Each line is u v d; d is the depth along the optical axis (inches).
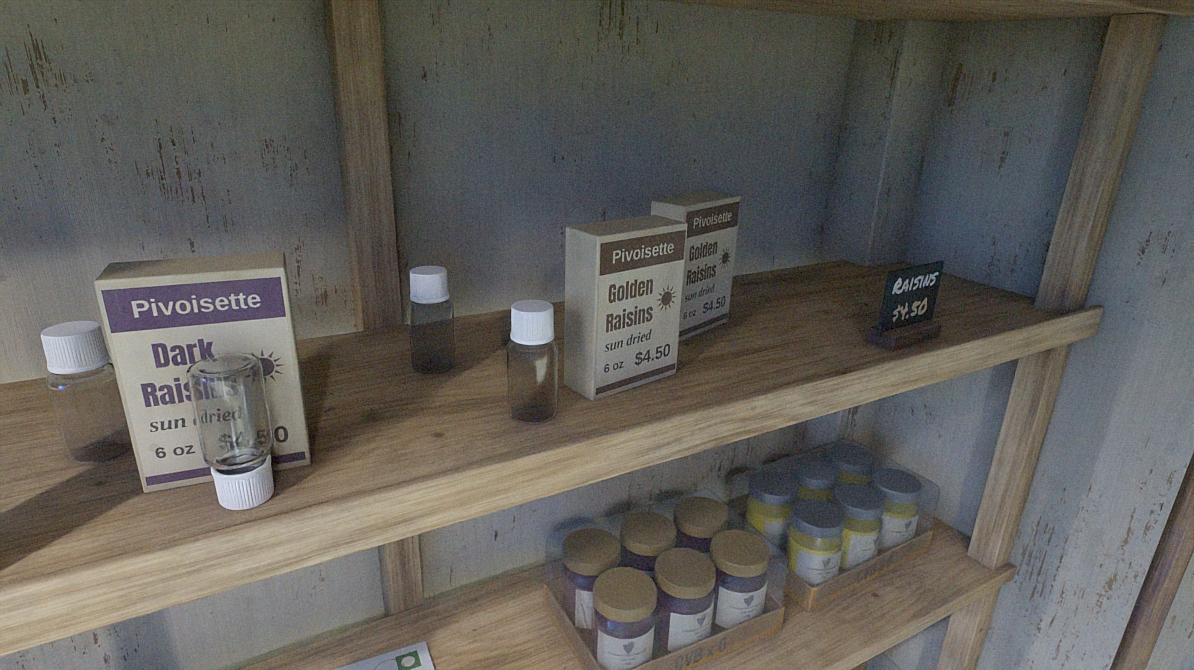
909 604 33.86
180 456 16.61
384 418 20.46
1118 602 32.83
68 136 22.00
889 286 26.04
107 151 22.61
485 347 25.82
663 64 31.77
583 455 18.73
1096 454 32.67
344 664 29.48
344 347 25.41
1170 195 28.67
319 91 25.12
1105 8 26.09
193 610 29.07
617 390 22.45
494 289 31.20
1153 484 30.81
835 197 39.57
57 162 22.07
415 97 26.84
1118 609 32.87
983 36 34.26
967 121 35.61
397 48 25.95
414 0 25.71
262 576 15.24
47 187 22.15
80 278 23.37
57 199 22.37
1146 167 29.24
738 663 30.17
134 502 16.27
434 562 34.43
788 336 27.86
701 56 32.64
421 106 27.06
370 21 23.79
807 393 22.66
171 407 16.15
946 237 37.59
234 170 24.59
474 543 35.29
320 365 23.85
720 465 42.81
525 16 27.94
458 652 30.27
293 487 17.03
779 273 36.60
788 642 31.37
